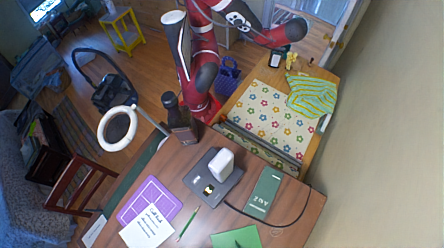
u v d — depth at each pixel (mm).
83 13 2545
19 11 1423
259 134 848
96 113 1779
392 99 362
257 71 1028
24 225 554
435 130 169
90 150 1561
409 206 166
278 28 600
